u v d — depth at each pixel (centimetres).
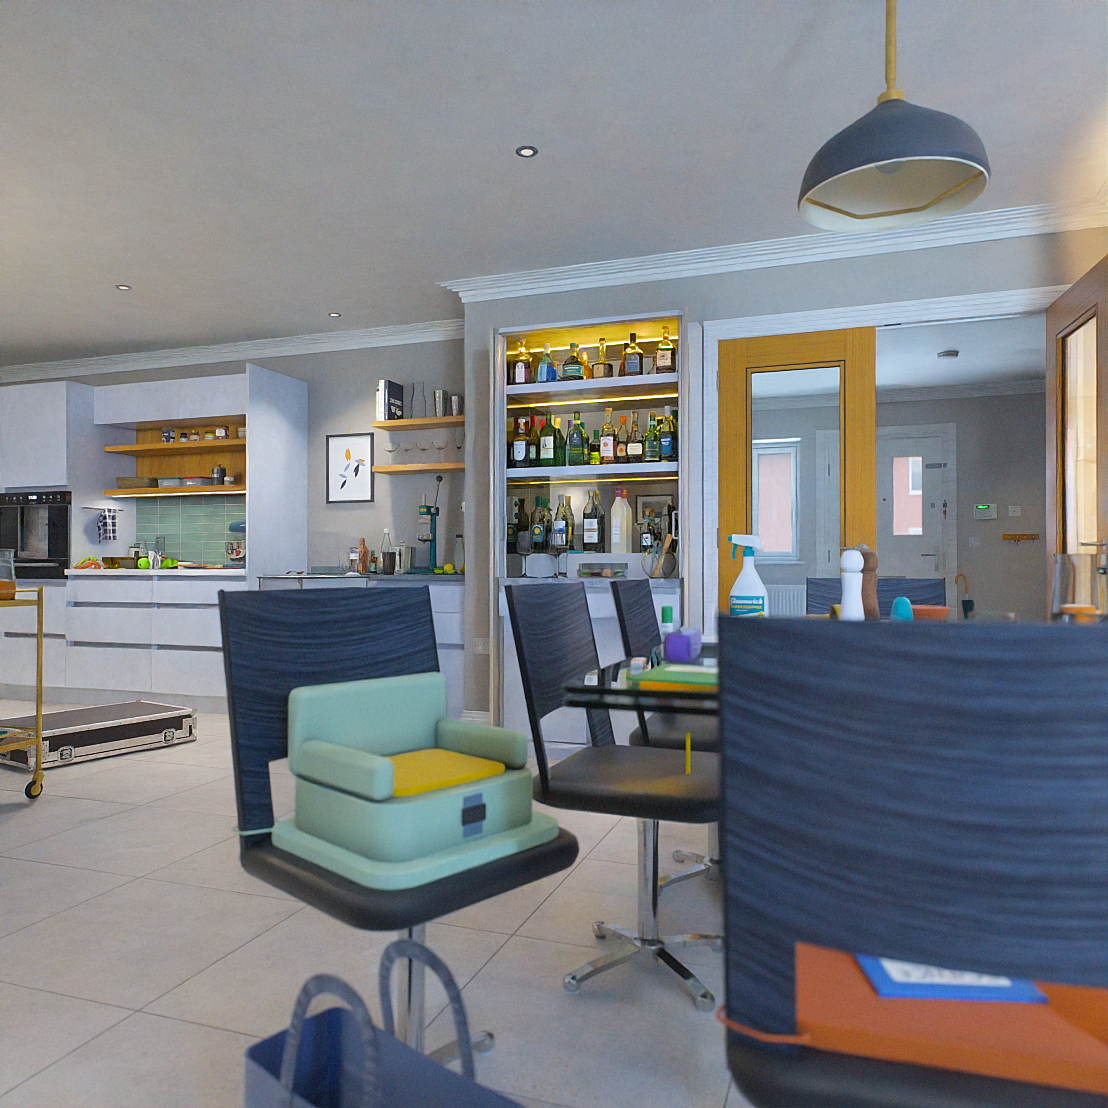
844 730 73.7
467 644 470.8
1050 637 66.8
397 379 562.2
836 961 97.0
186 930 221.3
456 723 161.9
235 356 605.2
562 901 239.4
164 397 579.6
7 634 602.8
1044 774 68.9
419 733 162.8
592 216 377.9
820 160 197.2
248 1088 105.5
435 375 552.7
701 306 428.4
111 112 293.4
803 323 410.3
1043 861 70.2
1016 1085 78.3
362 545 559.5
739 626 76.9
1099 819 68.8
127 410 590.5
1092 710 67.2
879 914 75.5
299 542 576.5
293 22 244.6
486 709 466.6
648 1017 178.4
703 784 183.9
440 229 392.5
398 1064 110.2
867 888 75.5
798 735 75.8
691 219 381.4
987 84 276.6
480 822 139.6
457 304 504.4
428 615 182.0
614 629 407.1
